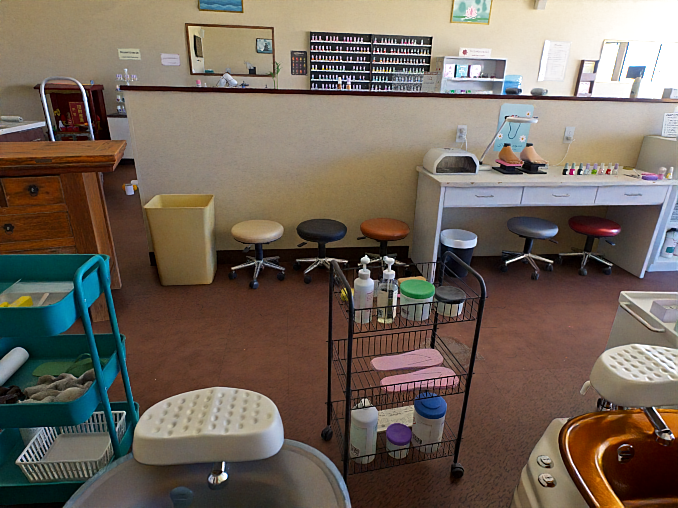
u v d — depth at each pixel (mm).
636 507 1081
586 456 998
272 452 888
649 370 1015
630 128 3049
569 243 3348
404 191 3004
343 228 2736
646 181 2665
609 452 1045
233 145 2733
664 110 3031
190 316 2353
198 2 5904
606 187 2677
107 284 1217
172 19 5952
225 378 1879
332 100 2709
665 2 6745
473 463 1494
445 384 1333
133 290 2617
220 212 2887
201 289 2653
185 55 6141
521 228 2856
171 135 2661
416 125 2839
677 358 1061
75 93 6126
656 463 1082
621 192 2705
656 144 2987
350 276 2884
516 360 2057
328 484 907
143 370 1915
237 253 3010
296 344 2133
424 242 2868
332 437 1586
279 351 2075
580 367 2019
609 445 1048
